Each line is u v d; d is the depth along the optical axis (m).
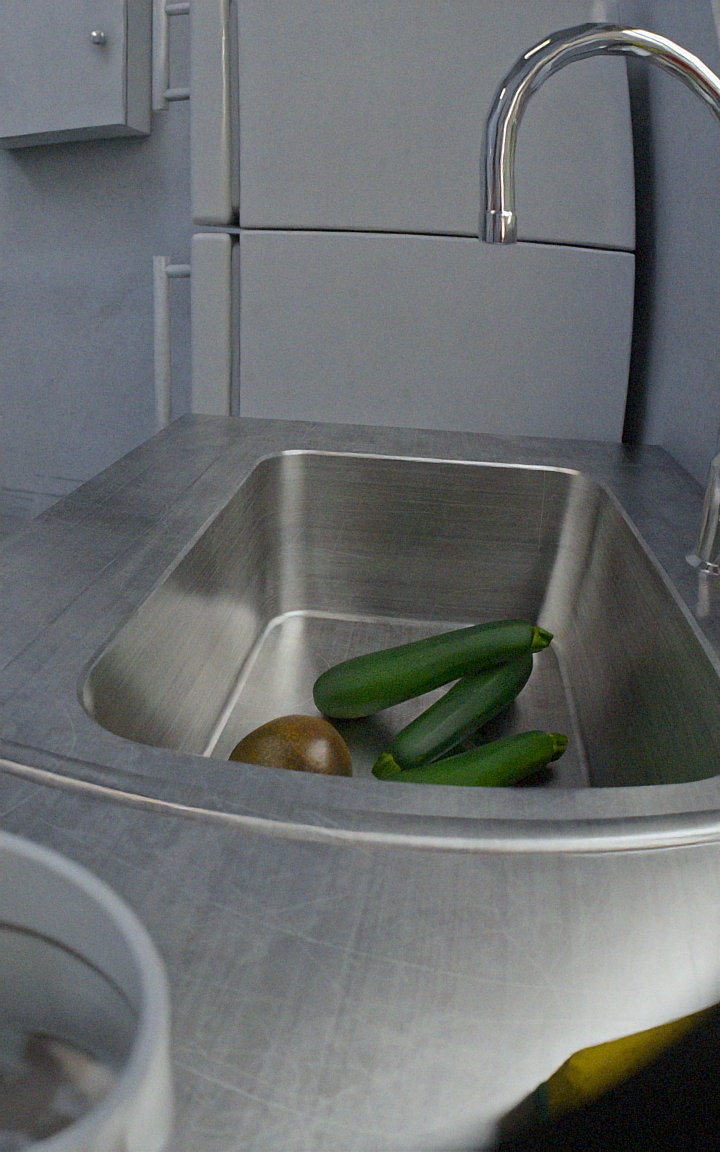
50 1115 0.105
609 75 0.668
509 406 0.800
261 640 0.684
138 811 0.241
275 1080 0.123
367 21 0.745
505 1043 0.121
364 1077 0.120
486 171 0.390
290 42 0.779
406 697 0.529
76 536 0.508
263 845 0.222
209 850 0.220
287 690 0.599
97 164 1.497
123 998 0.105
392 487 0.691
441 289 0.796
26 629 0.377
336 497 0.709
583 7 0.655
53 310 1.605
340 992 0.154
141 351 1.563
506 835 0.207
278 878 0.205
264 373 0.884
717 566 0.379
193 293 0.890
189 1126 0.107
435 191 0.772
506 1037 0.124
